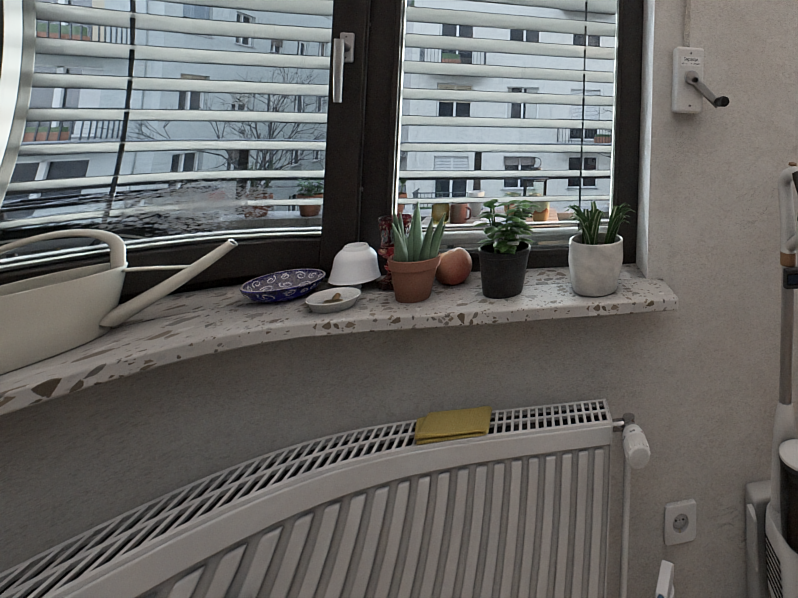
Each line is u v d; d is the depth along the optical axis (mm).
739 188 1230
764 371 1232
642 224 1231
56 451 934
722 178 1220
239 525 860
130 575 842
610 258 1034
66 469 936
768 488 1192
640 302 1023
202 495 892
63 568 863
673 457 1169
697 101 1161
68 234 897
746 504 1193
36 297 865
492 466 951
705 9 1222
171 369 951
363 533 901
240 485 893
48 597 834
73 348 890
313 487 878
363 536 902
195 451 960
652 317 1166
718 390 1201
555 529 977
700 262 1199
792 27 1280
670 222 1184
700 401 1189
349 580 899
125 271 917
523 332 1094
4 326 858
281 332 867
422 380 1041
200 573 857
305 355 991
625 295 1048
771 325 1240
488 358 1074
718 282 1209
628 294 1055
